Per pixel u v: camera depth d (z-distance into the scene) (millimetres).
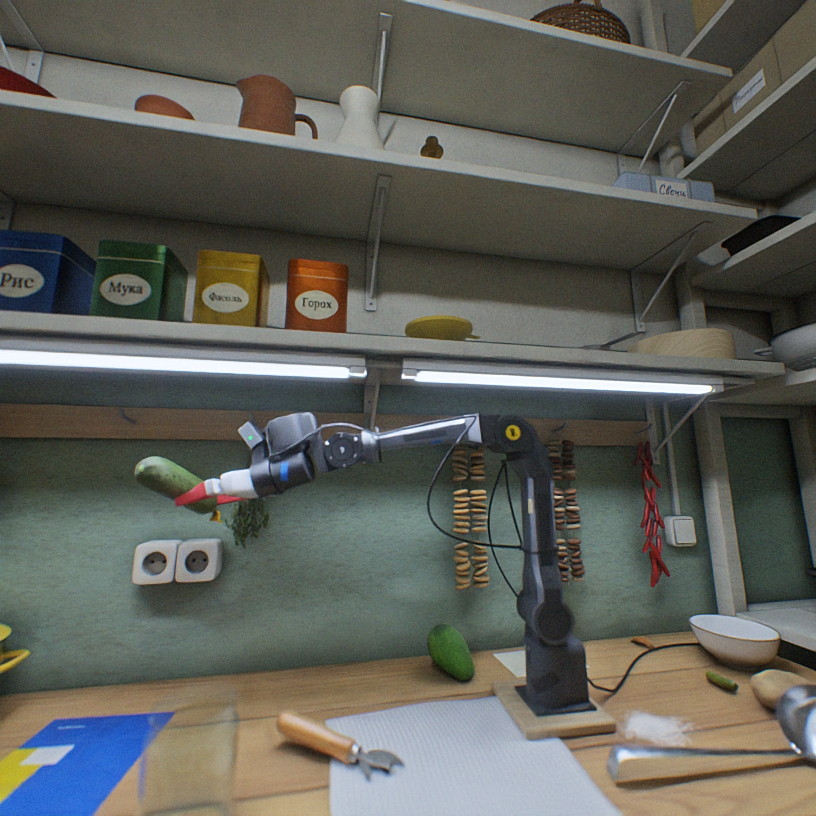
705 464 973
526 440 641
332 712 605
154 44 848
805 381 778
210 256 666
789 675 606
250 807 432
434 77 920
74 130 633
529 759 503
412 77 920
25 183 747
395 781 467
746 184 1092
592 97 969
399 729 563
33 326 543
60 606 697
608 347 887
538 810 426
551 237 921
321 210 825
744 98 956
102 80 879
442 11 789
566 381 710
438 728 565
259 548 776
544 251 978
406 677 710
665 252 976
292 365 619
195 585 744
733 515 939
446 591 832
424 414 890
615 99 975
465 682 692
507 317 976
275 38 837
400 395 887
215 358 597
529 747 524
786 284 1022
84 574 713
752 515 1015
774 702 587
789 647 969
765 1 946
